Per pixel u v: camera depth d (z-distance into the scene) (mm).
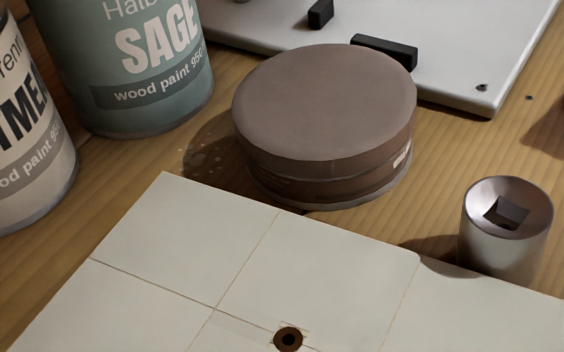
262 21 523
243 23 524
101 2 381
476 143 421
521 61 455
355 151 361
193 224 372
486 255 323
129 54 409
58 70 439
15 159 381
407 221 382
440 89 442
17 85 369
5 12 357
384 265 339
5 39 356
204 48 467
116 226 377
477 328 308
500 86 437
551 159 405
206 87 475
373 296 326
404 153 395
